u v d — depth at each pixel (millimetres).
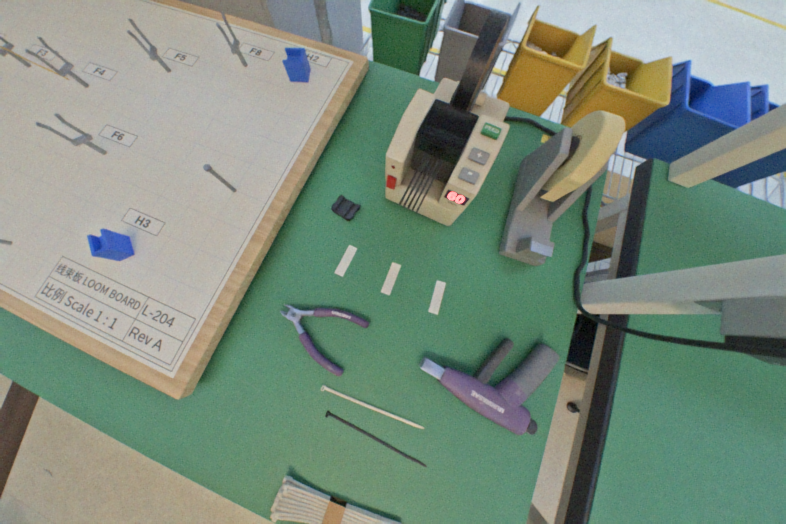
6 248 260
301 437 249
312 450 247
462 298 284
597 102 430
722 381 265
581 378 787
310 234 299
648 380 265
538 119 342
